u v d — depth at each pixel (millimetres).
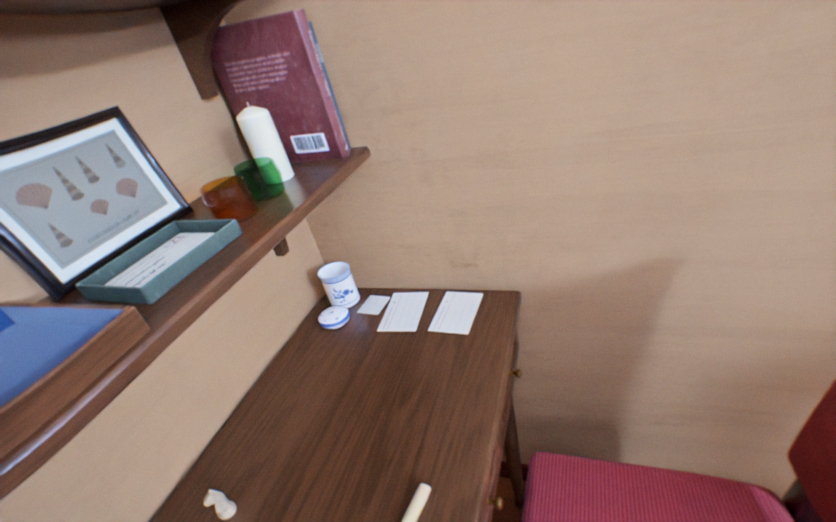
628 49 647
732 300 836
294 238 954
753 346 882
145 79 637
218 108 765
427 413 692
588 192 788
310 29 673
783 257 763
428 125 792
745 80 631
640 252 829
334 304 961
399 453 642
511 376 858
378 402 728
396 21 708
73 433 336
